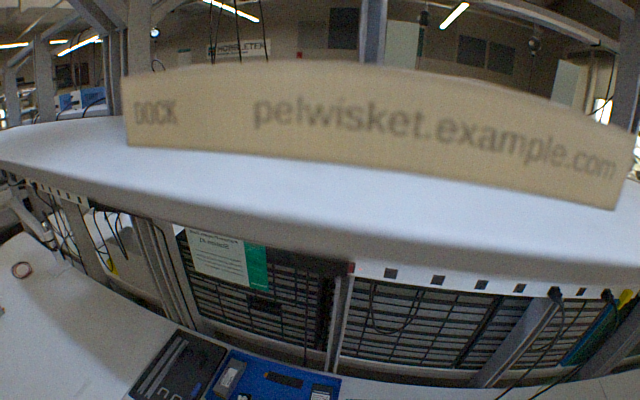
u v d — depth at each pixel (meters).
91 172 0.161
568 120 0.136
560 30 0.565
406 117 0.168
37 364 0.518
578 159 0.144
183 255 0.818
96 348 0.688
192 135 0.208
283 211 0.124
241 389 0.688
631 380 0.465
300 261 0.164
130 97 0.205
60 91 4.362
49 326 0.686
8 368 0.431
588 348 0.601
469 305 0.631
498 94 0.145
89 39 0.964
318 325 0.792
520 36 3.699
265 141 0.197
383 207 0.133
